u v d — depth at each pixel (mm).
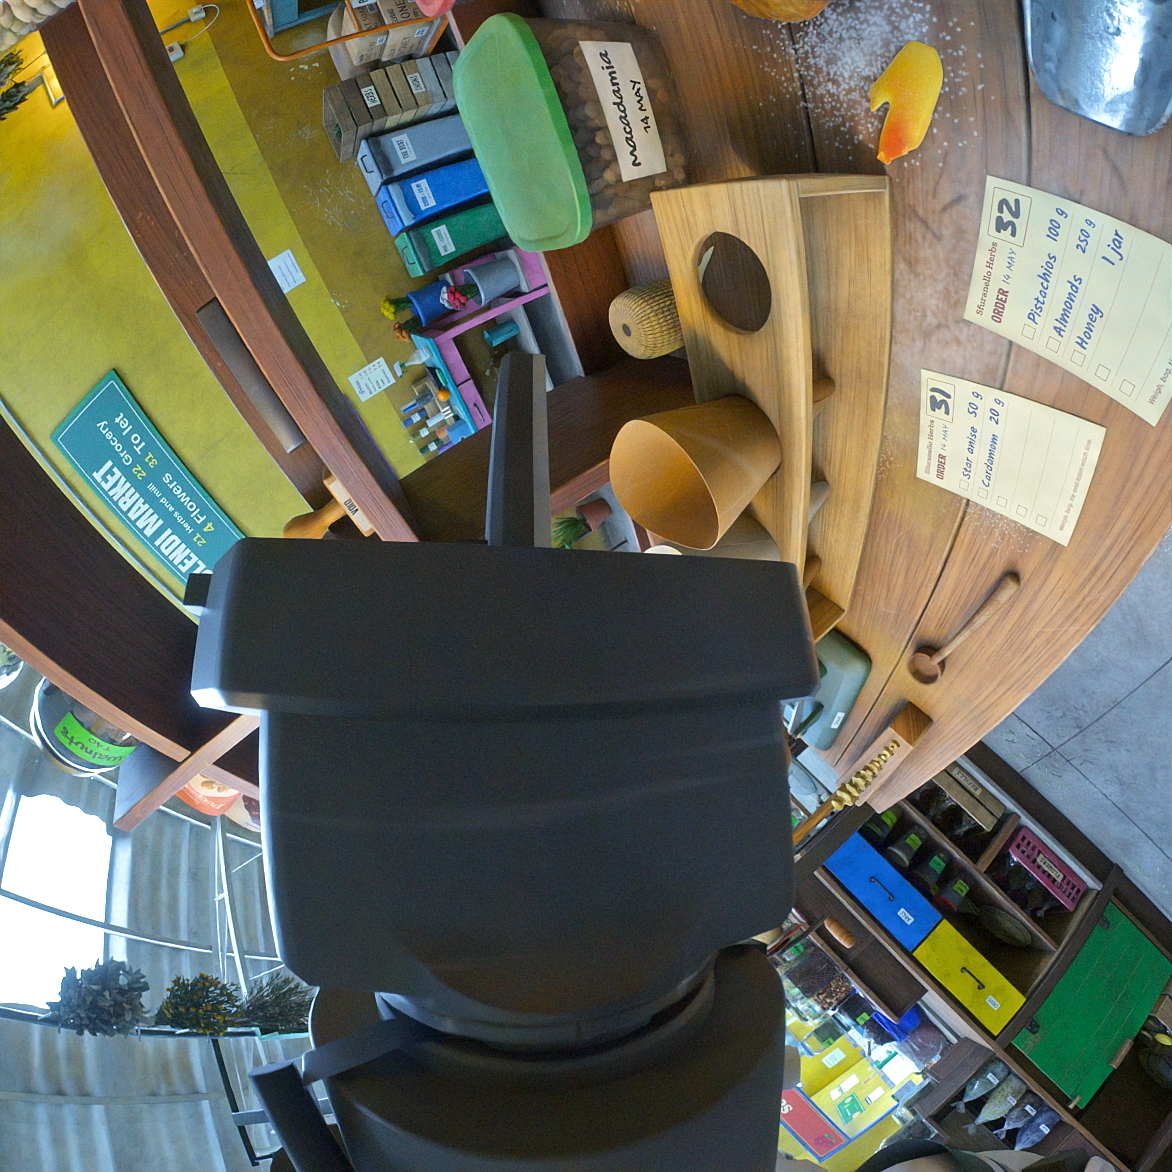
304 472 368
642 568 67
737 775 61
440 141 1533
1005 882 1130
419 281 2277
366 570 55
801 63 132
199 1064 959
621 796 56
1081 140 58
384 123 1293
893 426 283
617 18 170
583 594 62
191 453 1981
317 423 222
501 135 228
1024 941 824
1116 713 713
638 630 63
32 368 995
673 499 313
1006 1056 509
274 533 2608
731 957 67
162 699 264
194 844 2391
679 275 230
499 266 2030
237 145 1139
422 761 51
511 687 55
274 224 1569
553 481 355
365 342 2320
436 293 2182
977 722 347
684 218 193
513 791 53
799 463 254
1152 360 92
